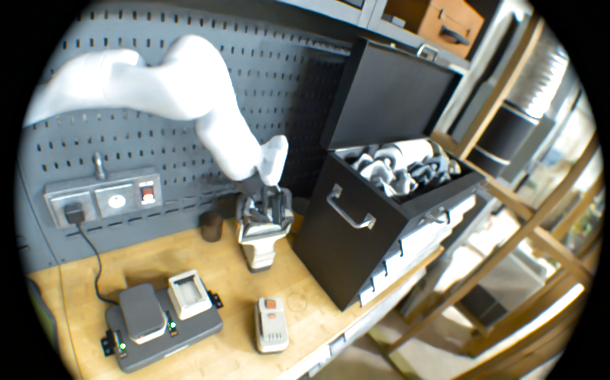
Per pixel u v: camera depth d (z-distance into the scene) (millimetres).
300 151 938
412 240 617
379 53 597
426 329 1902
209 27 504
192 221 831
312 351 657
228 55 568
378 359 1625
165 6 429
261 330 609
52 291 551
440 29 693
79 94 258
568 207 3505
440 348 1799
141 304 516
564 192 793
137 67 246
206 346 592
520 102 1150
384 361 1624
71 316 530
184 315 591
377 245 607
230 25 526
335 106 613
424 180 738
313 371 1137
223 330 634
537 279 1380
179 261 746
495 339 1628
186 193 745
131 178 566
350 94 630
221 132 335
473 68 1559
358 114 701
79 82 250
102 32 390
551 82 1025
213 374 549
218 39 531
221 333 627
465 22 736
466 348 1750
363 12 479
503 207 2177
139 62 278
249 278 772
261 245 745
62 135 449
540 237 881
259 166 400
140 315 498
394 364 1599
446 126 1891
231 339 623
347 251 689
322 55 725
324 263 778
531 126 1198
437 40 718
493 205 1802
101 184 527
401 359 1624
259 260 763
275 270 821
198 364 556
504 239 1621
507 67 847
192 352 572
